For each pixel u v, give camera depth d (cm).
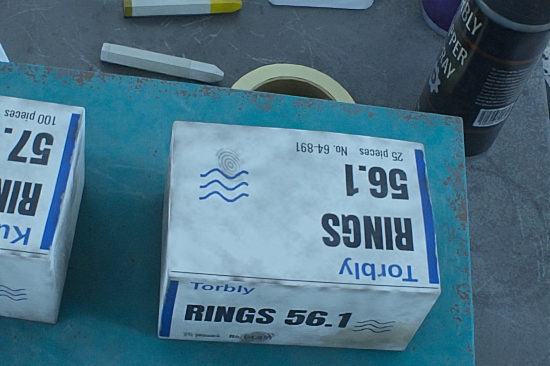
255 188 45.0
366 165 46.4
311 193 45.3
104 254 49.1
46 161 44.2
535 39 71.0
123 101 53.5
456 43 74.8
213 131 46.1
